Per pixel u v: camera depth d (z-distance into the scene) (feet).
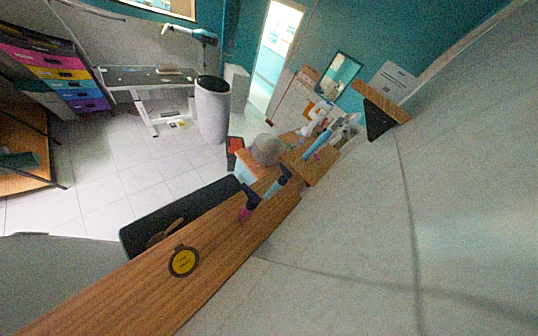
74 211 3.076
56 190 3.128
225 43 6.679
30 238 0.999
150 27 4.681
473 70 0.599
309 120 7.857
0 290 0.789
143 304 0.691
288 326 0.265
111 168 4.149
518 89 0.288
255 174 2.967
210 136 5.988
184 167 5.318
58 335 0.518
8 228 2.455
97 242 1.680
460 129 0.347
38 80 3.576
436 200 0.250
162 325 0.668
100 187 3.695
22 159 2.857
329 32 5.272
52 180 2.932
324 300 0.264
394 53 4.194
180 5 8.299
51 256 1.051
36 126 3.414
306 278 0.374
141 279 0.759
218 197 2.760
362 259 0.286
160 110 6.678
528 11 0.766
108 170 4.072
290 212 1.570
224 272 0.972
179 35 5.570
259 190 1.567
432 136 0.461
